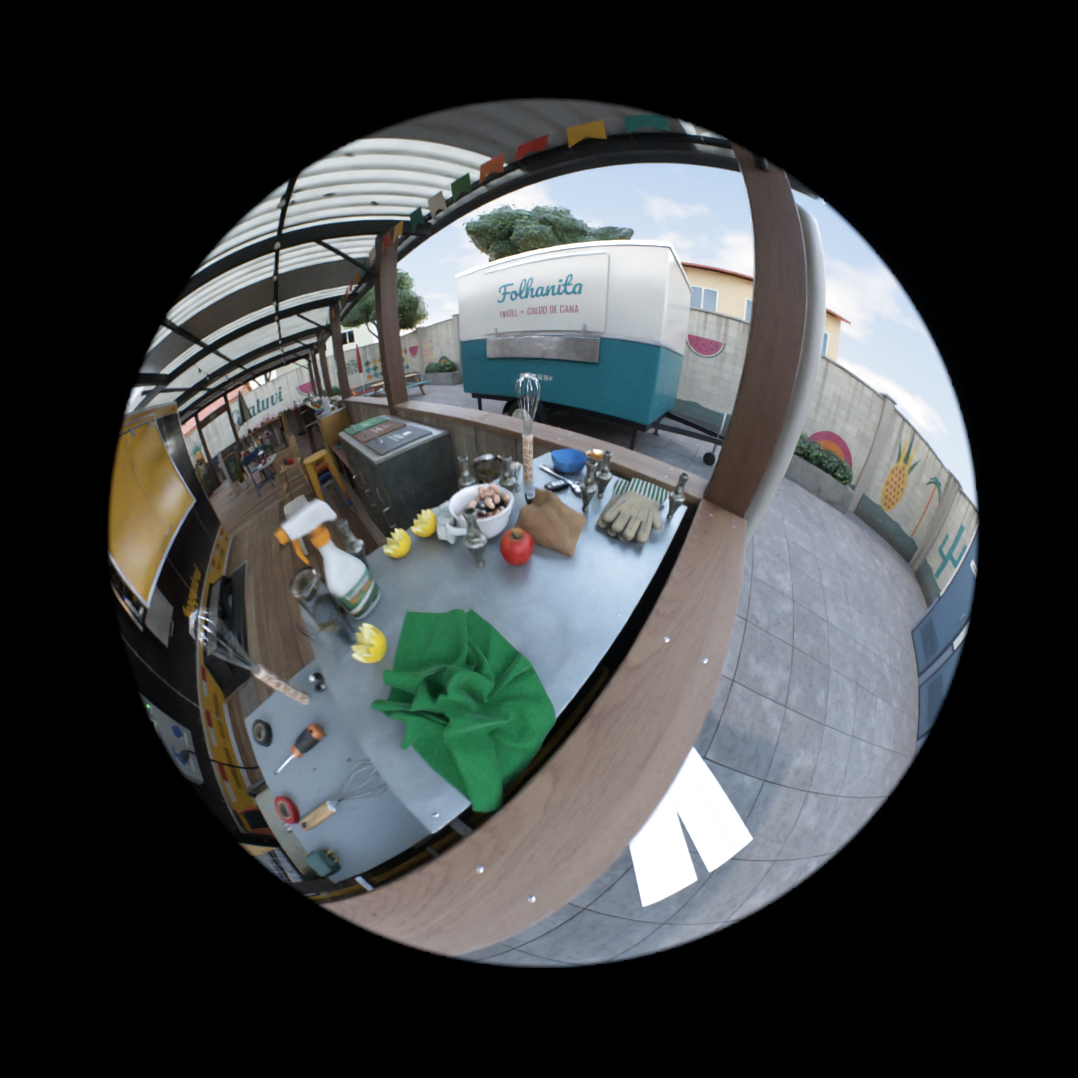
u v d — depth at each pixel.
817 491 3.001
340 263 0.969
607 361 2.408
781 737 0.704
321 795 0.149
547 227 3.713
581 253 1.635
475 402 5.590
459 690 0.261
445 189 0.454
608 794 0.185
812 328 0.256
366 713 0.252
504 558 0.466
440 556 0.499
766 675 1.046
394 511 1.231
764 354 0.345
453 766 0.219
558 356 2.662
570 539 0.499
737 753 0.737
